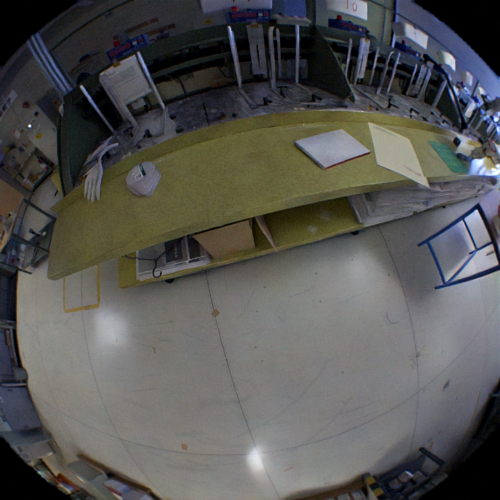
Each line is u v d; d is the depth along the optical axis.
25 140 1.258
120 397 0.954
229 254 0.928
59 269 0.487
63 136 0.461
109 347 1.112
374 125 0.551
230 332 1.090
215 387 0.971
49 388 0.928
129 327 1.157
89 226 0.524
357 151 0.484
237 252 0.927
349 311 1.041
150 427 0.852
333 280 1.121
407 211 0.801
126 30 0.658
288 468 0.635
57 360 1.075
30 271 1.542
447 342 0.781
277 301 1.123
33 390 0.866
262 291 1.154
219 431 0.839
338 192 0.471
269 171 0.496
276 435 0.793
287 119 0.547
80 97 0.420
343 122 0.562
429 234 1.114
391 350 0.896
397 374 0.817
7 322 1.168
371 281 1.081
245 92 0.605
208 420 0.879
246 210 0.468
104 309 1.224
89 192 0.552
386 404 0.741
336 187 0.457
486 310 0.708
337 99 0.544
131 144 0.562
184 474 0.631
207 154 0.550
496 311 0.628
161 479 0.565
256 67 0.592
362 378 0.868
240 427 0.844
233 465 0.691
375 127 0.545
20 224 2.052
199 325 1.123
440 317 0.878
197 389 0.972
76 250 0.499
